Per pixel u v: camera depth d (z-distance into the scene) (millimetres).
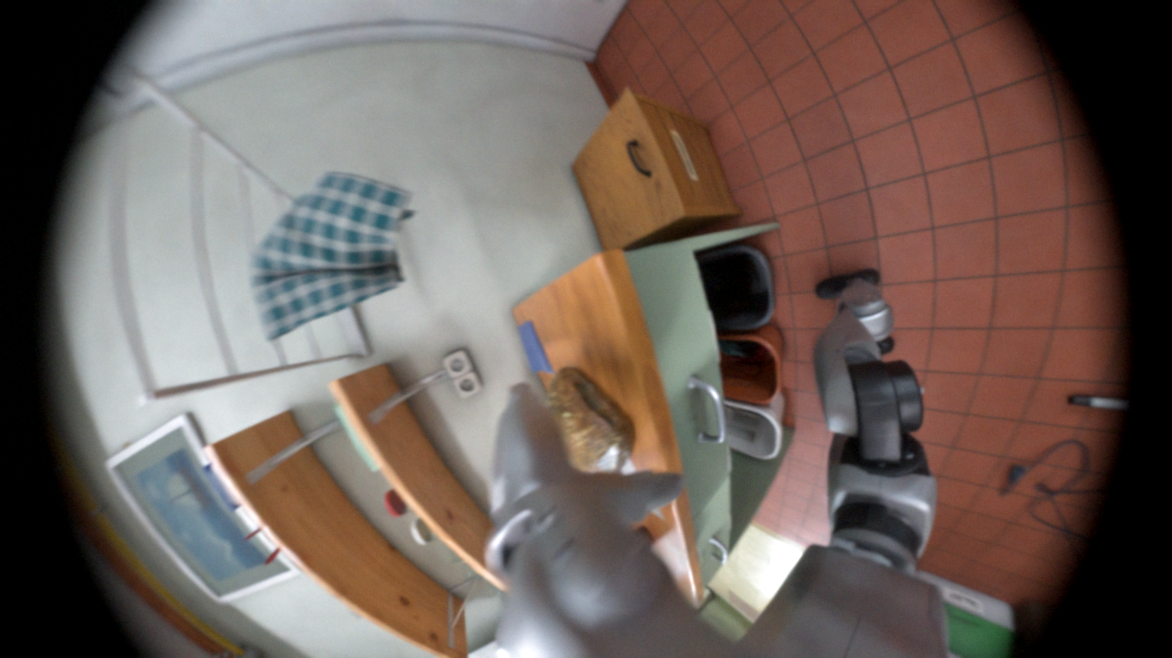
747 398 701
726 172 644
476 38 487
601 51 707
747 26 298
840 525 120
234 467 142
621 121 457
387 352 472
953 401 225
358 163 392
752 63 365
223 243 207
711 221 687
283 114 234
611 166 564
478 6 368
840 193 381
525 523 77
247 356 264
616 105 439
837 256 459
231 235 218
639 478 122
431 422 525
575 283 237
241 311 253
